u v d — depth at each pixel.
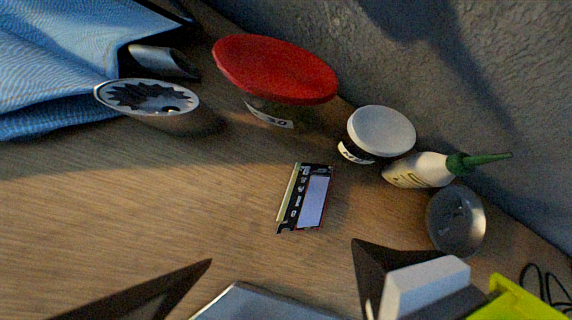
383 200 0.222
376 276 0.065
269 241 0.143
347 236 0.180
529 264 0.373
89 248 0.097
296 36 0.190
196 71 0.151
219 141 0.147
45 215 0.093
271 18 0.181
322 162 0.193
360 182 0.212
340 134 0.220
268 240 0.143
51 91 0.092
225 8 0.192
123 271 0.100
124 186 0.111
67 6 0.123
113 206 0.106
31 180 0.094
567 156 0.197
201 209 0.127
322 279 0.154
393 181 0.222
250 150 0.158
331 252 0.166
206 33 0.172
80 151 0.106
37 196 0.094
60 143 0.104
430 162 0.159
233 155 0.149
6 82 0.086
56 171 0.100
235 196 0.140
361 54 0.179
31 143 0.098
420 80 0.180
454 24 0.126
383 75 0.193
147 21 0.138
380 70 0.188
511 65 0.136
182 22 0.134
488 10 0.112
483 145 0.235
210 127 0.138
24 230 0.089
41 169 0.097
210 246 0.123
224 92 0.162
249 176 0.151
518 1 0.103
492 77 0.149
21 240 0.087
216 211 0.131
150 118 0.104
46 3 0.118
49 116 0.099
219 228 0.129
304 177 0.174
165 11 0.121
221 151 0.146
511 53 0.128
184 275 0.057
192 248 0.118
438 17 0.126
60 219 0.095
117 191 0.109
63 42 0.109
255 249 0.136
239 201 0.141
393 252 0.080
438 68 0.161
